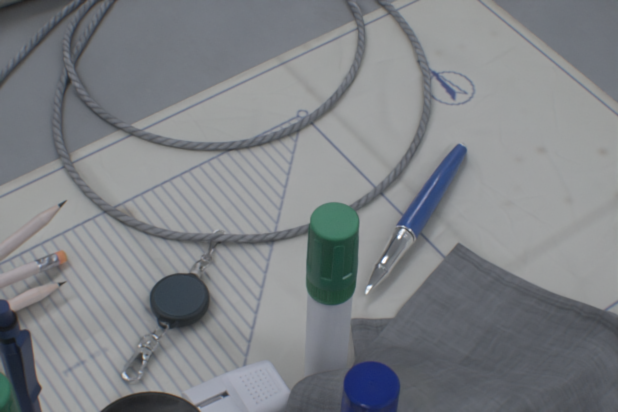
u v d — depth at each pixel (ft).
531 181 2.310
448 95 2.456
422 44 2.553
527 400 1.834
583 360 1.952
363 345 2.033
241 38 2.549
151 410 1.481
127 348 2.036
